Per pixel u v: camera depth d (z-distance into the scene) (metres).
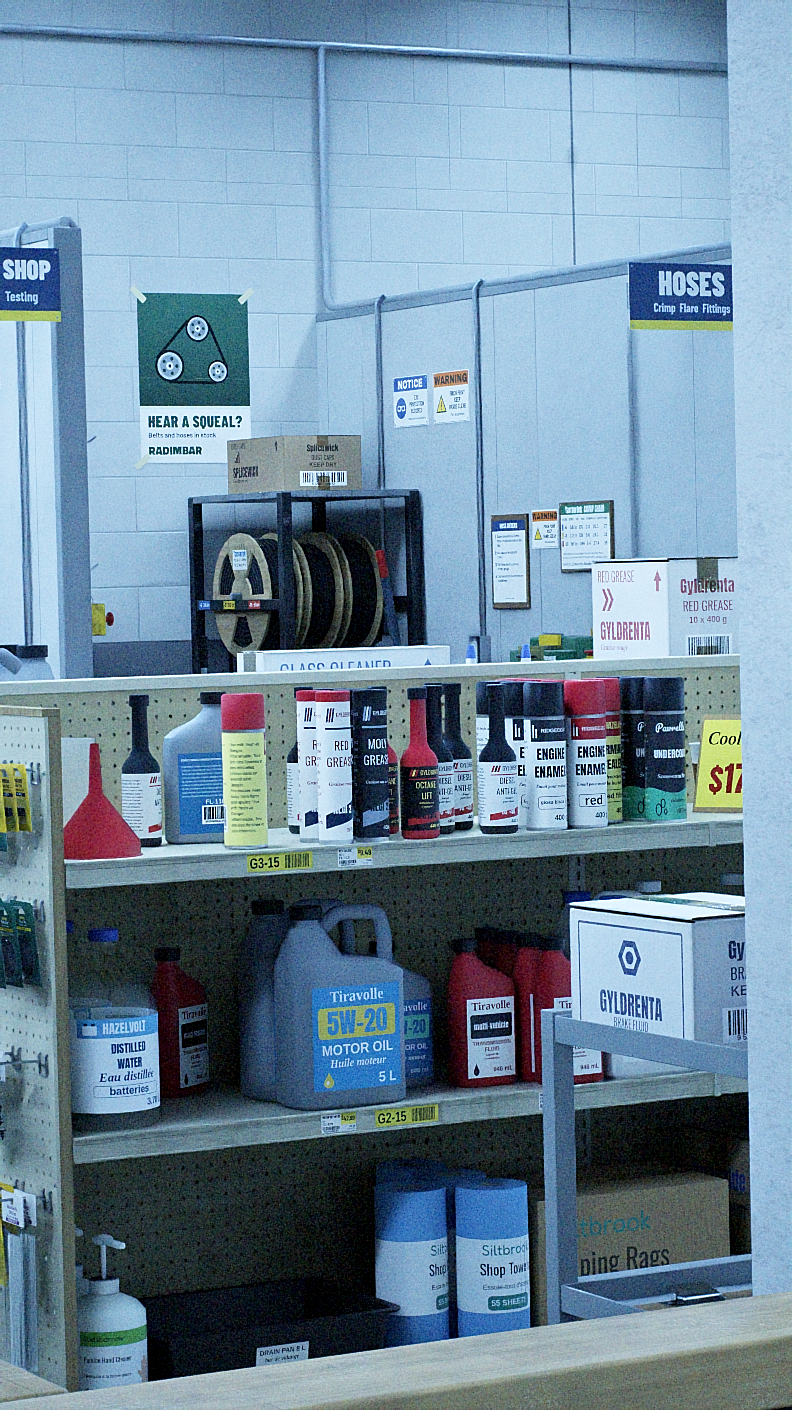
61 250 9.984
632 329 10.865
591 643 11.667
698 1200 5.943
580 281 11.923
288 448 12.835
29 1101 5.439
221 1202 5.959
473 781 6.172
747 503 2.759
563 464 12.064
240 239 13.399
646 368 11.601
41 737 5.345
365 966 5.617
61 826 5.351
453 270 13.838
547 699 5.768
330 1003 5.585
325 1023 5.582
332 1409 2.070
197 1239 5.939
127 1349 5.443
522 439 12.288
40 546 10.140
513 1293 5.760
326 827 5.597
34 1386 2.131
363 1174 6.086
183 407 13.296
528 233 13.995
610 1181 5.980
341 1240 6.068
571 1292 4.545
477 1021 5.793
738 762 6.108
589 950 4.510
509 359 12.342
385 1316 5.683
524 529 12.280
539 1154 6.252
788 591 2.716
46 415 10.068
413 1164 6.033
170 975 5.756
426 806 5.662
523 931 6.226
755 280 2.738
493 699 5.740
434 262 13.797
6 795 5.347
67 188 13.059
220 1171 5.956
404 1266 5.748
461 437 12.647
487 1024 5.802
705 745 6.150
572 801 5.821
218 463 13.376
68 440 10.007
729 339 11.186
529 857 5.737
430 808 5.665
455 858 5.676
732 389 11.182
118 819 5.462
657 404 11.553
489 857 5.705
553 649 11.765
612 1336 2.232
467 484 12.624
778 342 2.715
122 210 13.166
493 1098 5.719
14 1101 5.490
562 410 12.056
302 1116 5.551
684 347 11.405
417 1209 5.745
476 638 12.520
